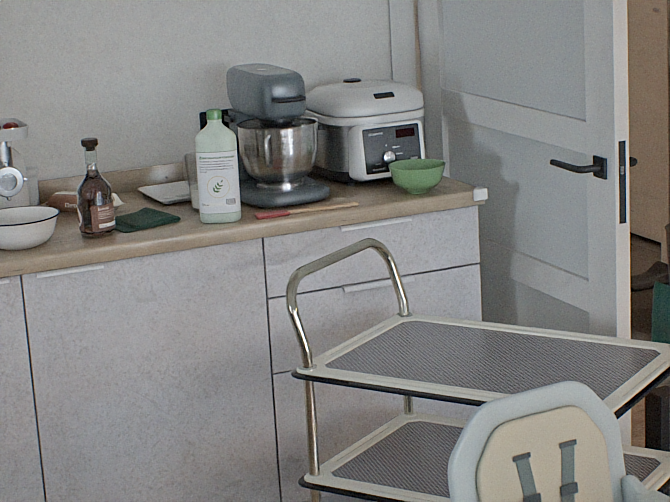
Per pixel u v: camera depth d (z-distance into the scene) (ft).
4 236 11.766
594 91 12.096
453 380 10.856
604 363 11.025
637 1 22.228
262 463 12.927
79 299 12.000
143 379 12.349
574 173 12.664
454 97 14.310
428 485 11.219
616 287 12.226
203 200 12.410
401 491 11.107
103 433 12.306
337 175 13.616
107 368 12.208
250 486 12.926
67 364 12.069
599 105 12.060
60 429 12.154
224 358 12.593
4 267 11.638
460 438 7.809
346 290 12.844
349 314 12.968
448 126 14.617
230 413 12.716
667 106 20.888
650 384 10.574
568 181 12.769
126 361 12.260
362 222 12.816
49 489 12.219
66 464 12.234
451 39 14.300
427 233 13.107
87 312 12.048
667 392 13.366
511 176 13.642
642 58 22.328
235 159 12.369
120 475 12.438
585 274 12.738
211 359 12.549
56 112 13.555
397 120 13.541
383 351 11.583
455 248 13.245
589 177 12.350
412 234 13.052
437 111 14.650
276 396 12.852
